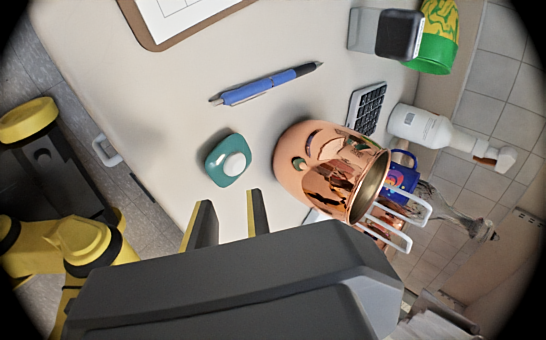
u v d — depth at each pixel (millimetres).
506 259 716
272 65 218
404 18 231
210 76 178
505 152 404
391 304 76
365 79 367
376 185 274
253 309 64
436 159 700
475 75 500
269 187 294
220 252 82
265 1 185
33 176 667
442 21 364
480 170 621
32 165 640
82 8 107
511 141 519
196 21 148
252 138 238
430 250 962
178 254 84
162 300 68
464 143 453
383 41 256
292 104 262
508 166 417
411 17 226
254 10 181
